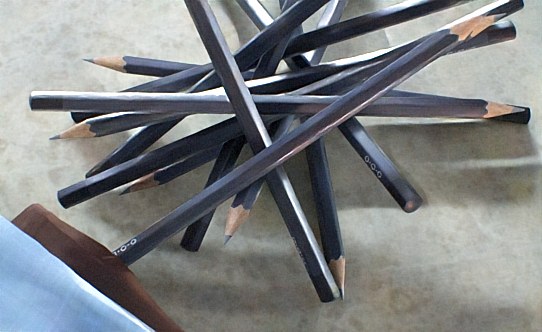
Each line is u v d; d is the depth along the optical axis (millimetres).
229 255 482
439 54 445
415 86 528
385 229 493
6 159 494
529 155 516
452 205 501
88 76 517
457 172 509
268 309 473
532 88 533
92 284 459
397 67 446
